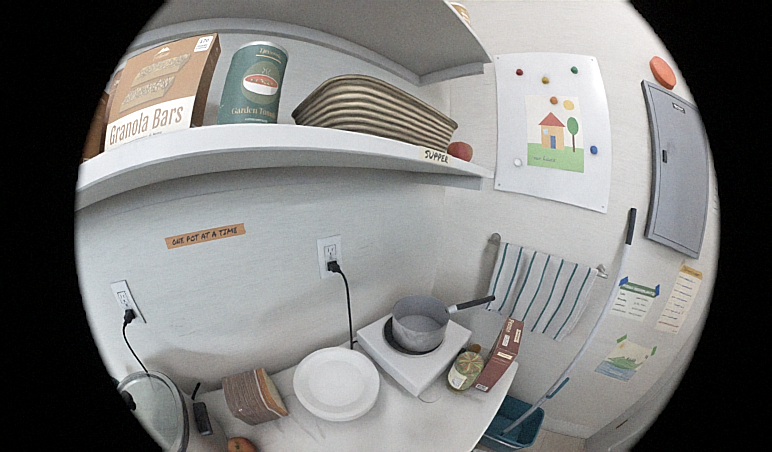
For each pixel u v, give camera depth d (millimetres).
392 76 453
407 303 547
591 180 362
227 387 175
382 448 199
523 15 289
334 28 247
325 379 352
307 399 273
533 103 444
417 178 598
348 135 140
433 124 253
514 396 595
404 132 222
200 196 212
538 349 538
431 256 846
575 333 420
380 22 241
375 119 183
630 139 207
